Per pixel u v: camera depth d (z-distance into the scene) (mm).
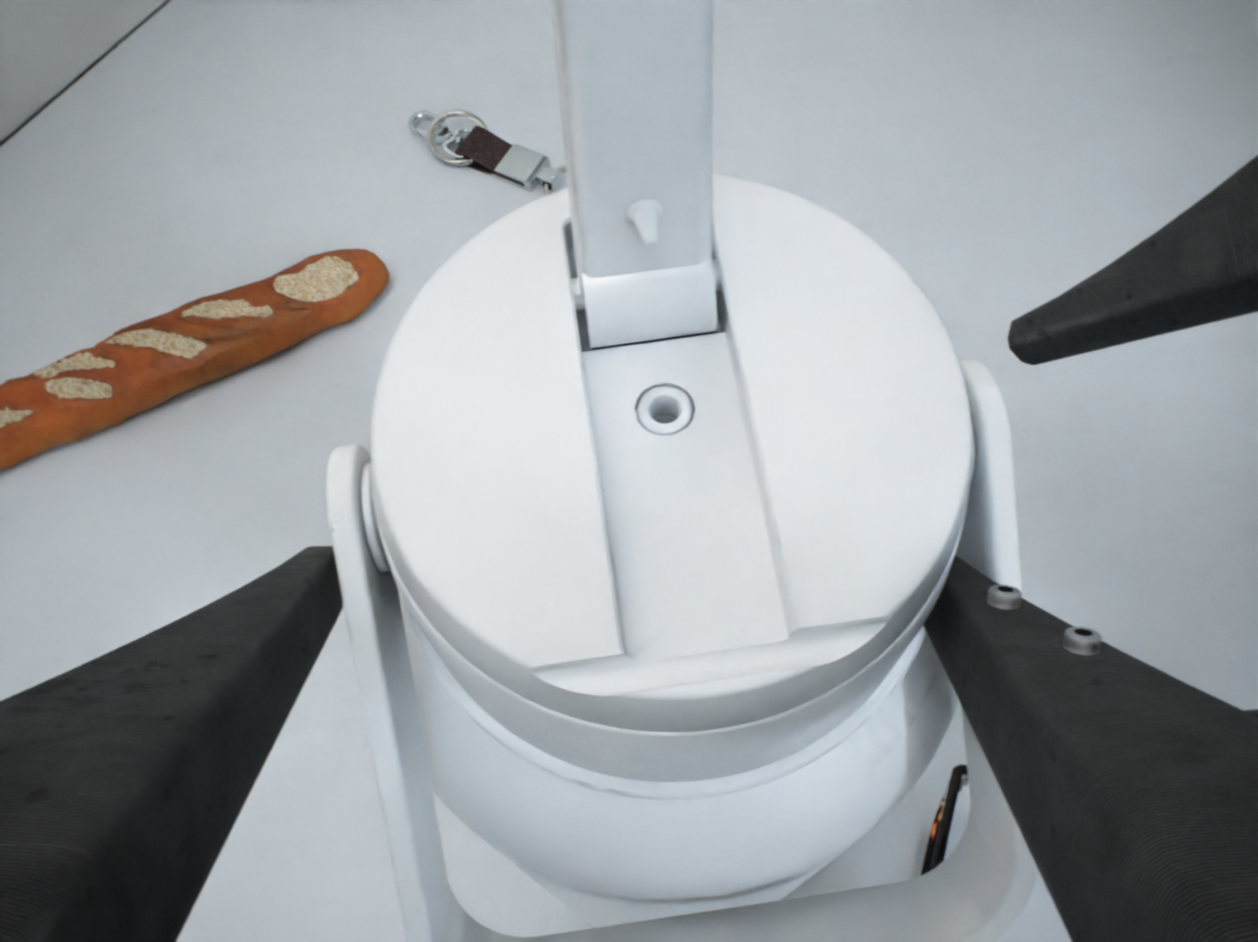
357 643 123
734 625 108
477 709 132
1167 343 500
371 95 603
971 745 143
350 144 589
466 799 144
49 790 77
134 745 84
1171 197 534
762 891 151
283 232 567
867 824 145
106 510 506
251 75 617
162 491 508
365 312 542
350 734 452
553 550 106
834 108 574
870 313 116
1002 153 553
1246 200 130
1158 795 78
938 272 526
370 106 599
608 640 102
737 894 145
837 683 107
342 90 606
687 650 107
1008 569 125
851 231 121
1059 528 467
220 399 527
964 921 135
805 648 103
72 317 554
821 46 593
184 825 85
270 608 110
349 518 121
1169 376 493
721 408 118
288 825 439
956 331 511
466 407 114
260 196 578
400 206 568
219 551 492
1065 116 560
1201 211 133
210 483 508
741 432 117
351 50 619
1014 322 146
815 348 115
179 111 609
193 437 519
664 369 121
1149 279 135
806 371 114
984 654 106
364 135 591
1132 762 83
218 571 488
